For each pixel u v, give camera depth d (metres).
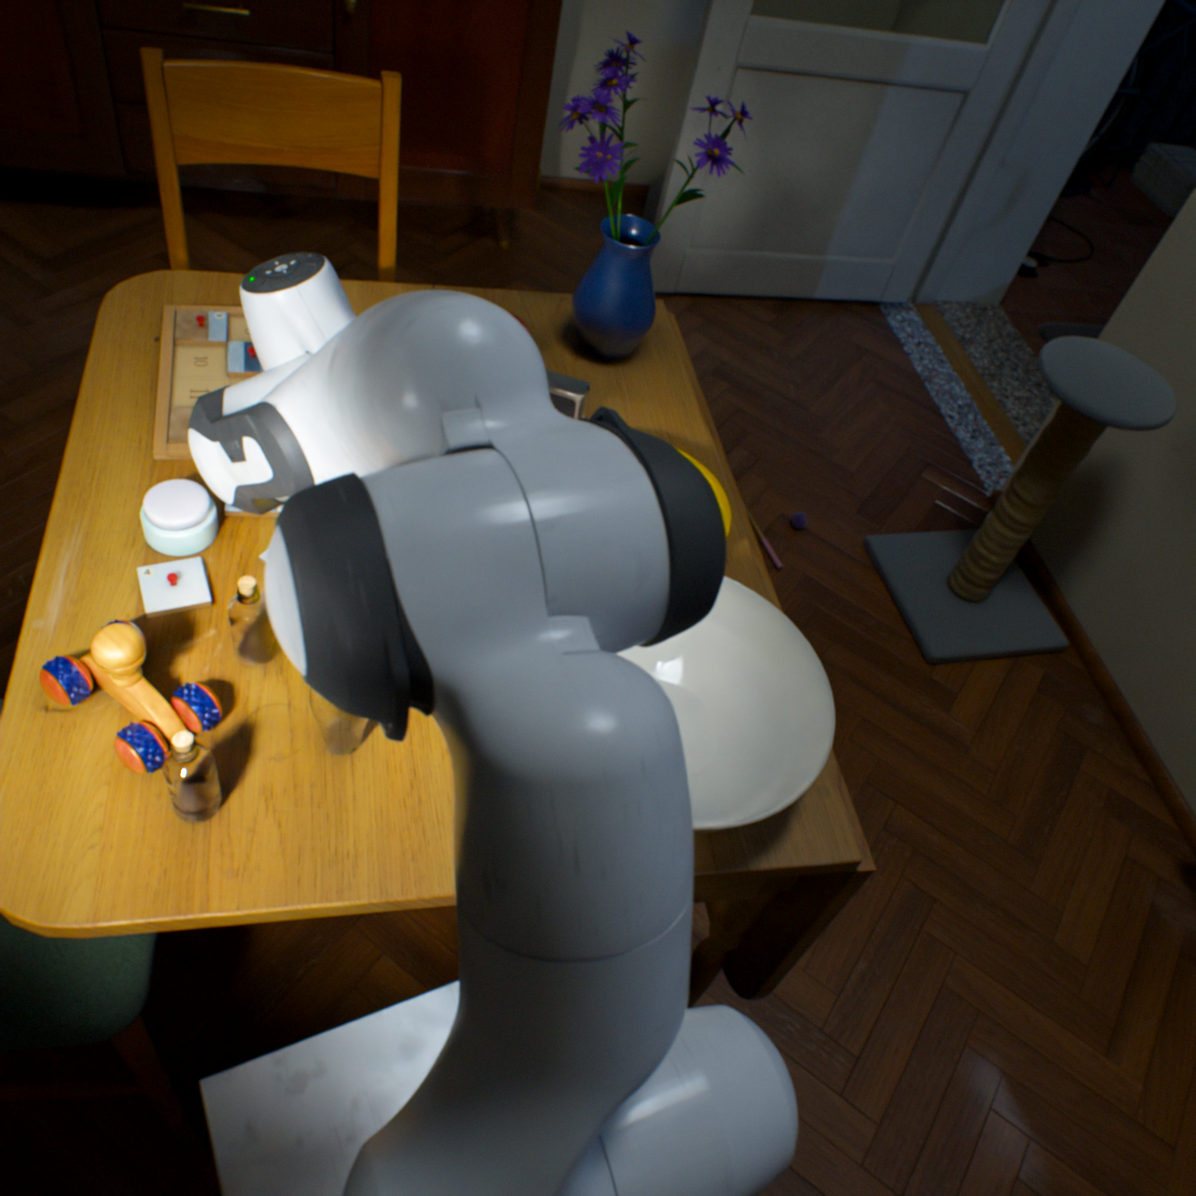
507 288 2.784
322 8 2.312
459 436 0.470
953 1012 1.650
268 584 0.431
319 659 0.416
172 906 0.793
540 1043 0.435
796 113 2.556
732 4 2.312
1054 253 3.548
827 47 2.433
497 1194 0.460
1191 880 1.907
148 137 2.462
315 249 2.738
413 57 2.427
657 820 0.407
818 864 0.922
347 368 0.509
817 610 2.192
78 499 1.044
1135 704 2.110
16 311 2.353
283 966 1.506
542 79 2.515
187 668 0.936
